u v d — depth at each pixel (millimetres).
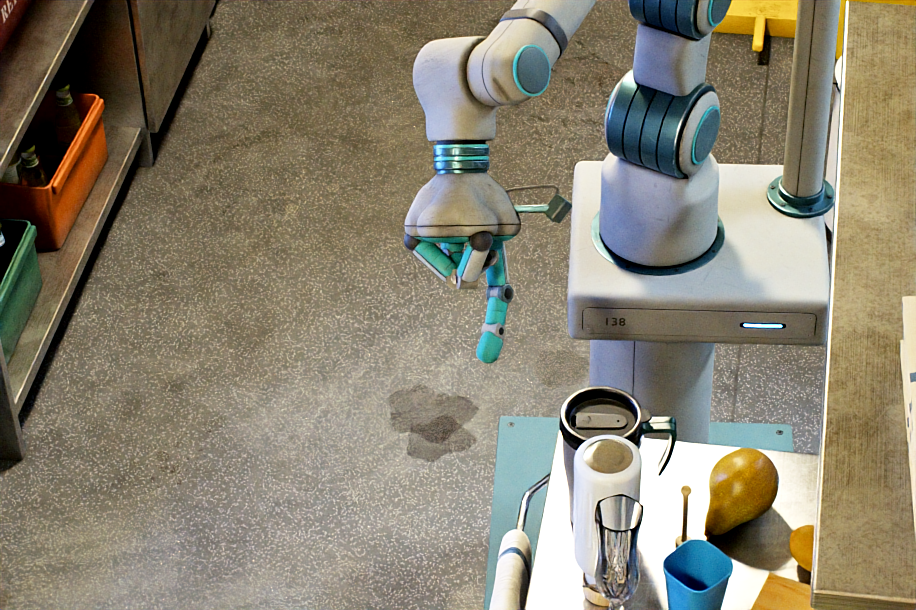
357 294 4096
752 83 4565
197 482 3739
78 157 4101
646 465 2487
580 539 2265
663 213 2687
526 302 4064
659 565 2371
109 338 4025
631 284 2714
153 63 4283
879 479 1607
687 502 2319
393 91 4583
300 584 3556
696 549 2272
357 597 3531
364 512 3673
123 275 4160
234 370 3949
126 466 3773
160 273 4161
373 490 3711
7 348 3818
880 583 1531
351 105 4551
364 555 3600
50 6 3932
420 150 4426
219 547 3624
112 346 4008
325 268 4156
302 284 4123
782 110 4490
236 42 4740
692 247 2721
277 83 4619
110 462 3782
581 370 3919
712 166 2721
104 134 4231
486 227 2236
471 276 2271
